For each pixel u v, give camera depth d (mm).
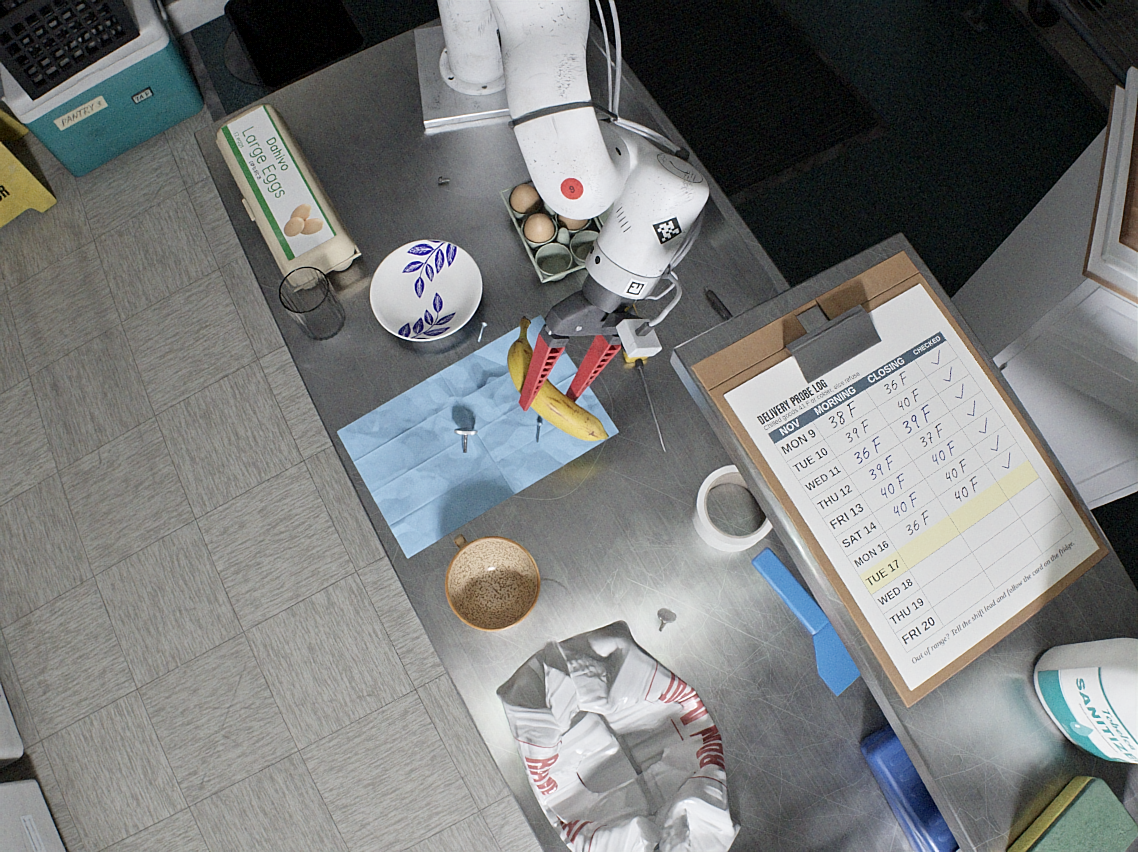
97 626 1860
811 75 2288
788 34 2328
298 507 1942
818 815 934
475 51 1116
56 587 1884
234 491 1952
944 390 670
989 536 636
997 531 637
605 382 1080
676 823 828
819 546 636
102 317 2081
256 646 1853
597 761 931
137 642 1851
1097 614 623
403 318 1090
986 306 1170
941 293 700
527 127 686
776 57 2302
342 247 1071
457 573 973
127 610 1871
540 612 1001
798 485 647
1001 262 1174
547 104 669
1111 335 891
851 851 921
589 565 1016
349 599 1884
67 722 1795
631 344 813
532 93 671
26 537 1917
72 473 1963
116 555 1907
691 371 679
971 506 643
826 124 2235
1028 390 1089
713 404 671
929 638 614
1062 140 2249
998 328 1076
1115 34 2388
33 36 1675
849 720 964
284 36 2102
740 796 941
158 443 1985
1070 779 587
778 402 666
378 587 1892
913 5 2384
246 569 1901
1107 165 825
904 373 673
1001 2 2401
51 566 1898
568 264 1114
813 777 946
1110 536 1920
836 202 2170
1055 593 625
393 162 1174
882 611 620
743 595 1006
